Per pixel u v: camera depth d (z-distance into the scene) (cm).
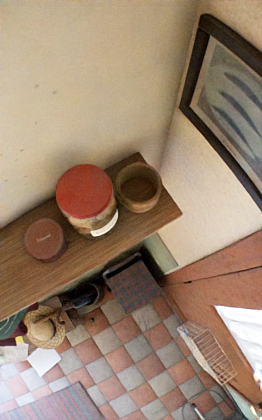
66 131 34.5
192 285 104.4
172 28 26.3
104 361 188.9
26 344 151.4
